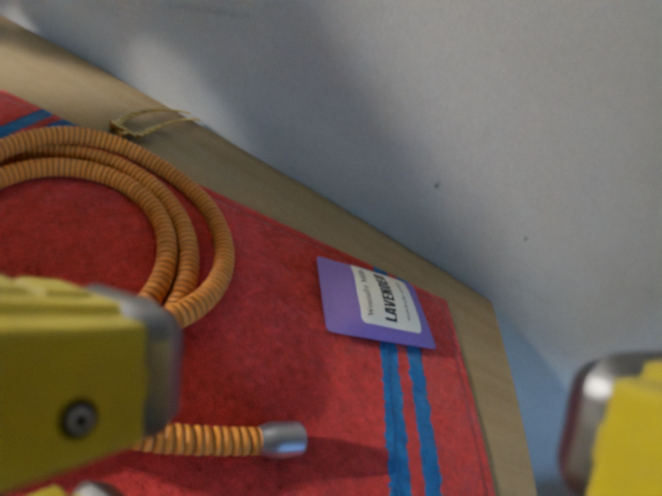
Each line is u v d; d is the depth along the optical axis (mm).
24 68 233
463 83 281
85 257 152
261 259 229
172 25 290
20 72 225
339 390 181
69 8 285
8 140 141
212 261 203
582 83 254
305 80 305
